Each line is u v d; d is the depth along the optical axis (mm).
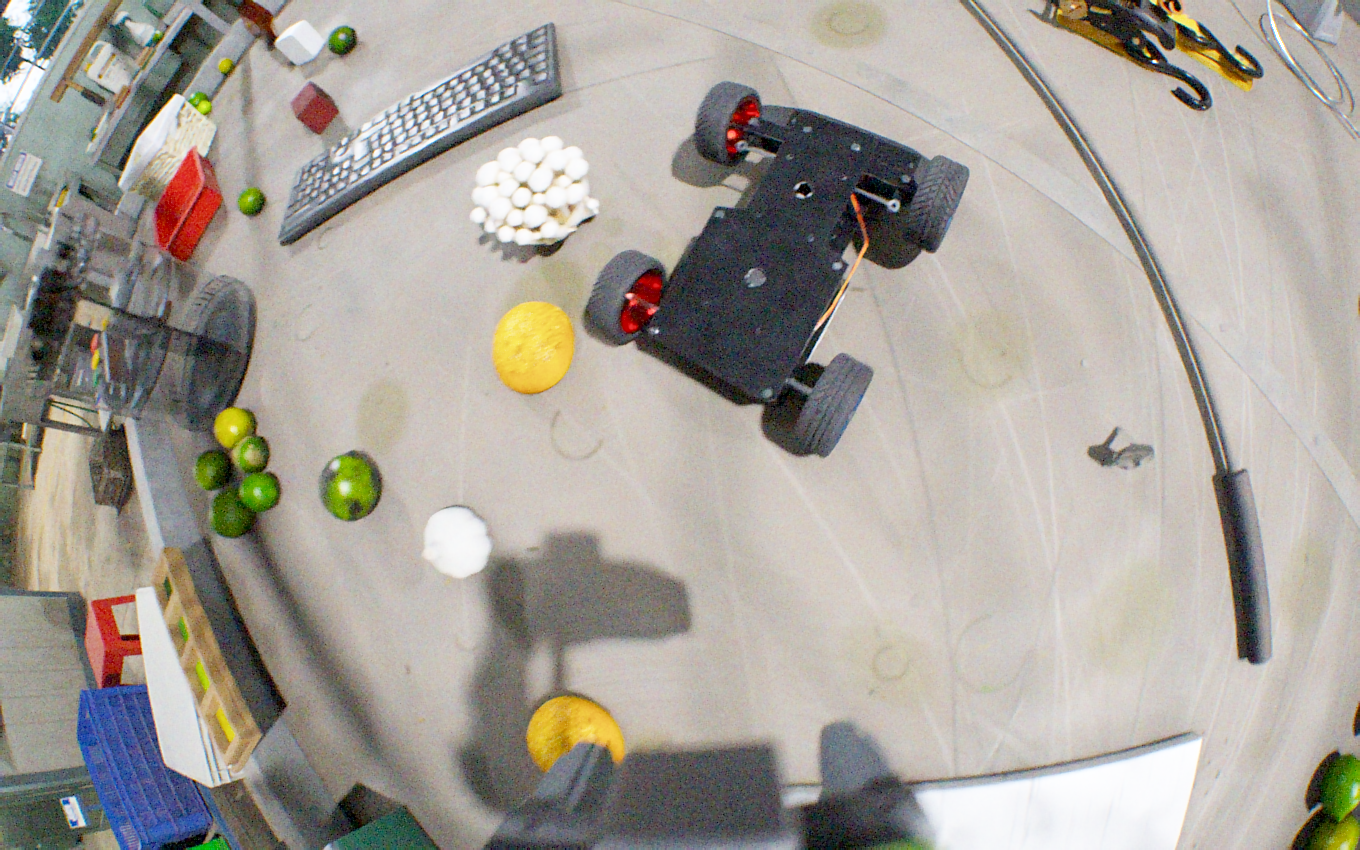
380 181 543
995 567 294
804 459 351
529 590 400
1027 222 319
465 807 384
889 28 382
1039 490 291
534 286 449
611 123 458
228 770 1007
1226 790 175
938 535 311
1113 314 287
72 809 827
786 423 359
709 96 332
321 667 465
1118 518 266
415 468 459
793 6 419
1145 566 251
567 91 487
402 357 489
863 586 322
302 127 685
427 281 497
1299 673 167
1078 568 272
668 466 382
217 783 952
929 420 326
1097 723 242
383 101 607
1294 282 215
